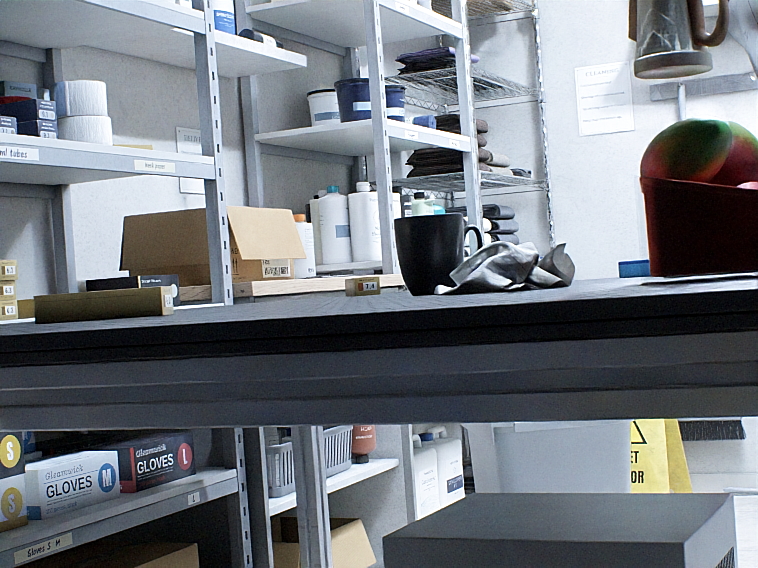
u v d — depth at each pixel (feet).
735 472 15.159
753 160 3.848
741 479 15.094
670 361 2.363
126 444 8.001
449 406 2.557
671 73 3.818
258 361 2.745
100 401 2.975
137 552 8.298
